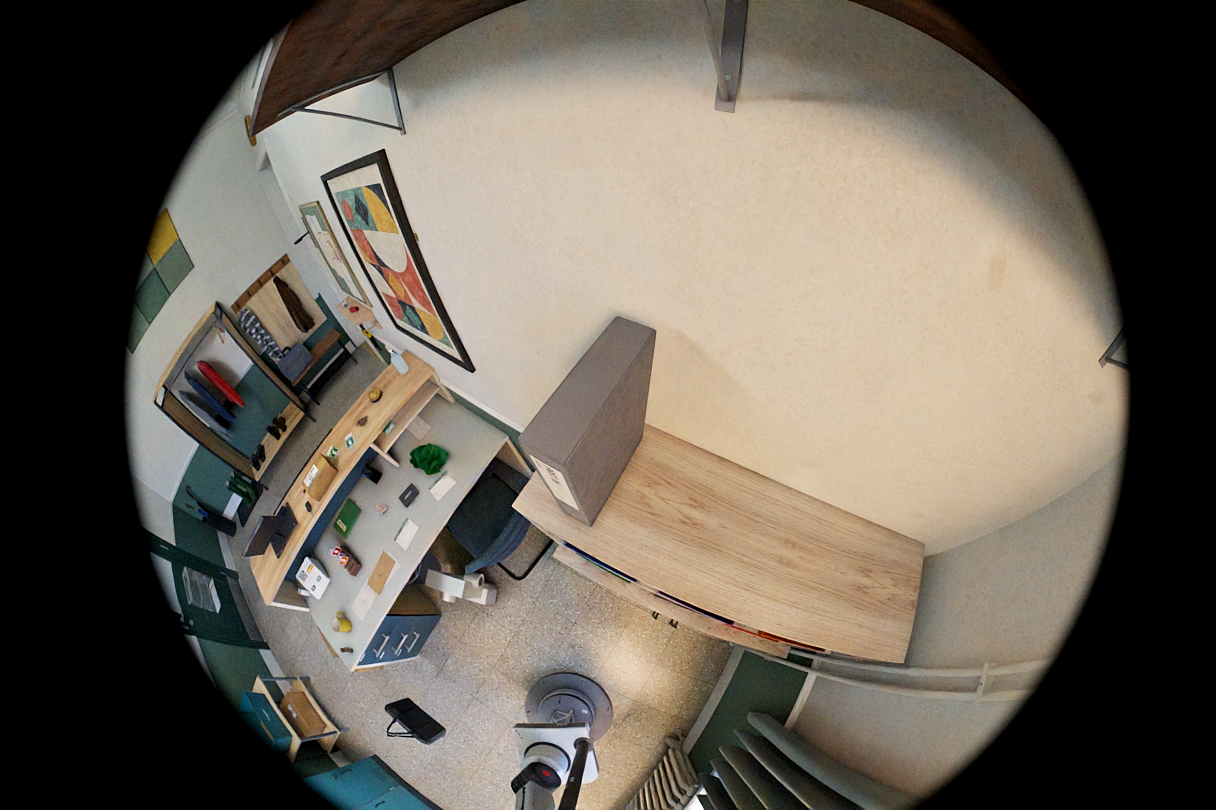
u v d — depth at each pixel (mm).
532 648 1520
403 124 373
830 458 545
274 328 1856
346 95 318
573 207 416
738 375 518
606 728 1184
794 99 186
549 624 1628
